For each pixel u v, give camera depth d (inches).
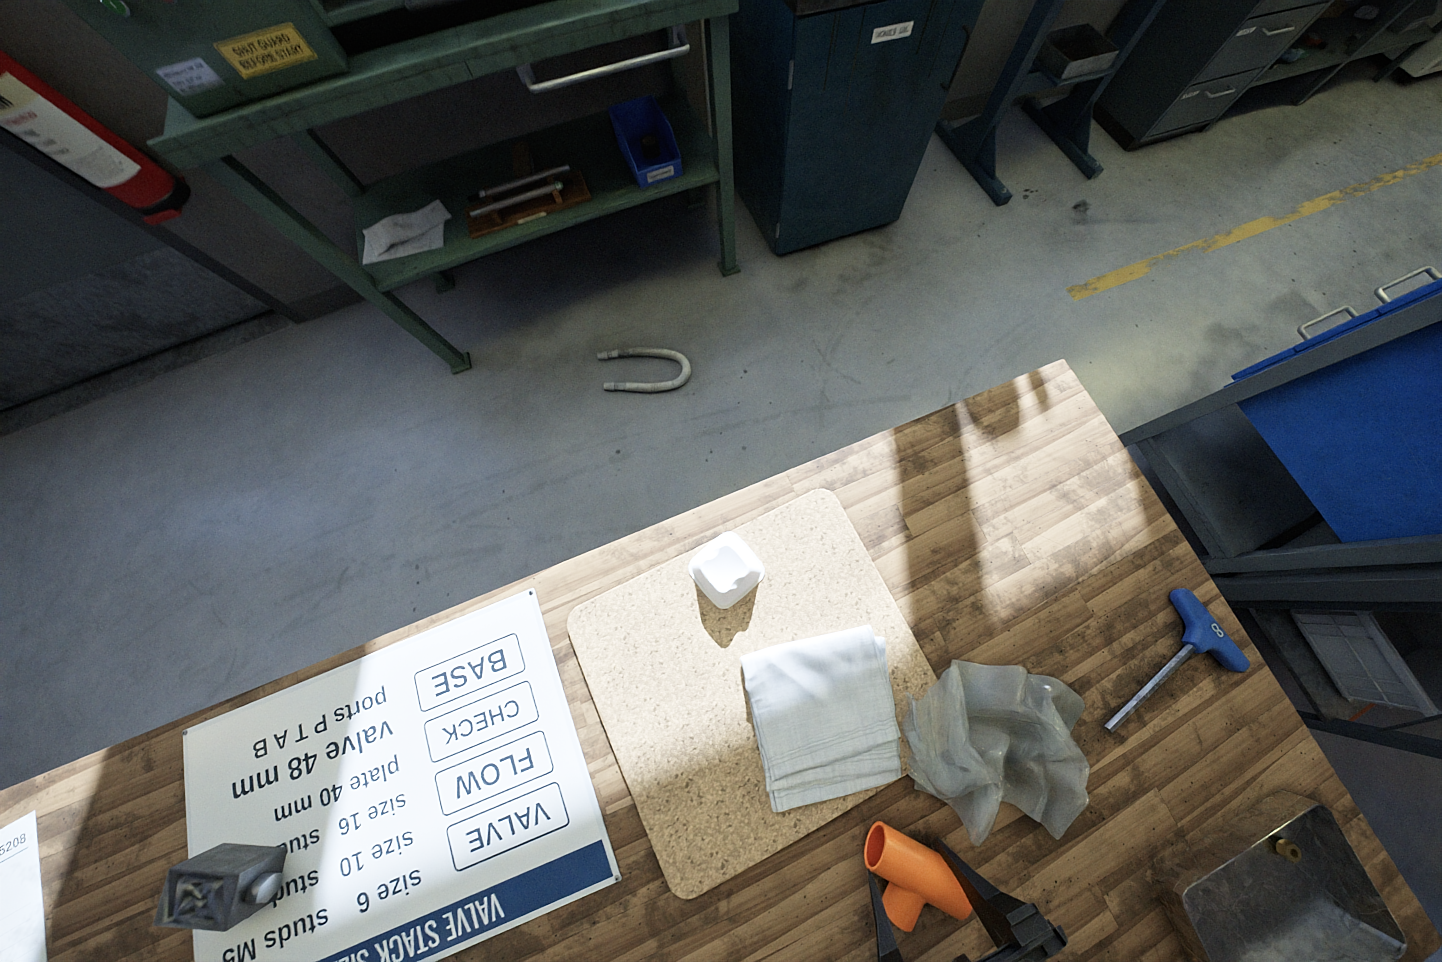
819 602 16.49
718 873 13.75
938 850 14.09
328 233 51.50
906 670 15.75
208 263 48.41
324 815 14.09
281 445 54.54
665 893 13.68
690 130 49.38
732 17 44.94
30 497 52.06
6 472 53.12
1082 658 15.99
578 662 15.90
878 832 14.10
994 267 64.10
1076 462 18.44
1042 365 58.88
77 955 12.71
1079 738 15.14
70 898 13.18
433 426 55.44
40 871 13.40
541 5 31.05
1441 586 28.57
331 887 13.44
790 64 38.08
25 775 42.24
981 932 13.34
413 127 45.63
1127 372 58.78
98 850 13.64
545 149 48.41
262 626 47.54
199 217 44.09
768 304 61.32
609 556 17.10
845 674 15.38
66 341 51.98
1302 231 68.19
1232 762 14.83
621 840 14.15
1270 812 13.85
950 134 70.94
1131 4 63.58
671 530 17.43
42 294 46.62
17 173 37.69
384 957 12.89
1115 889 13.66
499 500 52.47
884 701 15.13
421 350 59.00
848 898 13.66
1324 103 79.67
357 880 13.53
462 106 45.84
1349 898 13.40
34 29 29.28
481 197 43.42
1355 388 31.50
